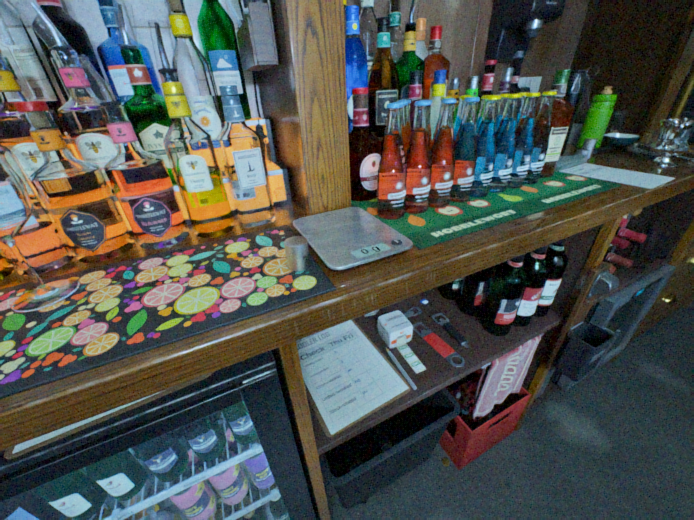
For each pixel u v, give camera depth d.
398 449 0.755
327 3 0.447
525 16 0.830
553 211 0.578
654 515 0.904
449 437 1.045
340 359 0.760
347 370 0.729
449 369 0.721
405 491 1.003
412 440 0.773
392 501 0.981
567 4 1.032
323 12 0.450
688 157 0.878
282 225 0.579
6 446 0.266
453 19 0.873
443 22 0.863
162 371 0.304
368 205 0.657
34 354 0.309
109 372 0.286
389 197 0.552
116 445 0.344
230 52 0.606
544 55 1.090
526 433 1.147
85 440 0.327
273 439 0.476
